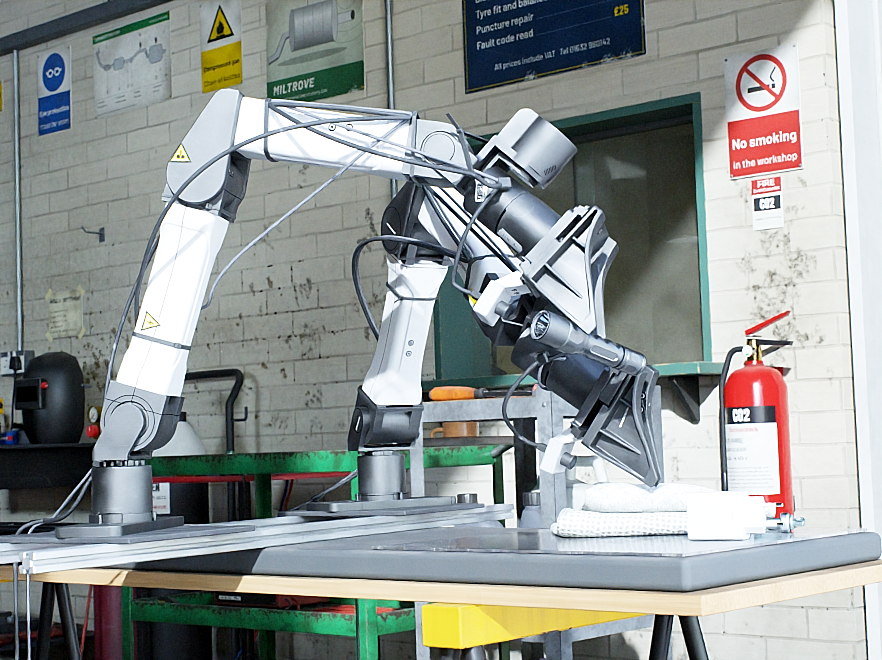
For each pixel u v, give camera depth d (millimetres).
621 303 8311
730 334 3832
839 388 3639
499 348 7518
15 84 5812
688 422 3902
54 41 5694
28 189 5772
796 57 3733
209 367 5084
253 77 4988
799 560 1523
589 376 1669
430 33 4502
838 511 3632
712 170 3879
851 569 1562
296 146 1640
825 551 1563
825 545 1565
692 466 3891
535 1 4251
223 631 5002
